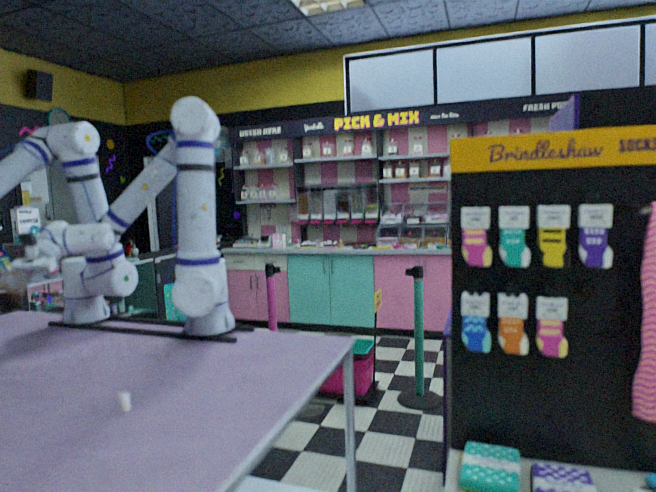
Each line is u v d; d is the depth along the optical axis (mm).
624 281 1448
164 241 6100
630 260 1435
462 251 1609
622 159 1397
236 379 1338
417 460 2341
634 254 1429
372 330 4518
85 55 4632
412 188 4680
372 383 3241
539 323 1428
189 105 1460
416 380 3007
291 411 1134
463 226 1467
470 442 1616
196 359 1520
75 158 1726
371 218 4623
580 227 1364
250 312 4883
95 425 1076
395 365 3684
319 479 2214
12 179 1616
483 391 1646
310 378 1326
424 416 2811
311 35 4402
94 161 1792
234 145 5086
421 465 2295
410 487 2122
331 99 4860
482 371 1639
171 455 939
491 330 1610
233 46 4611
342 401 3069
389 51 4652
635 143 1379
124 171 5791
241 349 1609
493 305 1597
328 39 4507
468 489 1402
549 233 1385
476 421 1669
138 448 969
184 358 1534
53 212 6427
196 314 1531
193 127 1469
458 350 1658
